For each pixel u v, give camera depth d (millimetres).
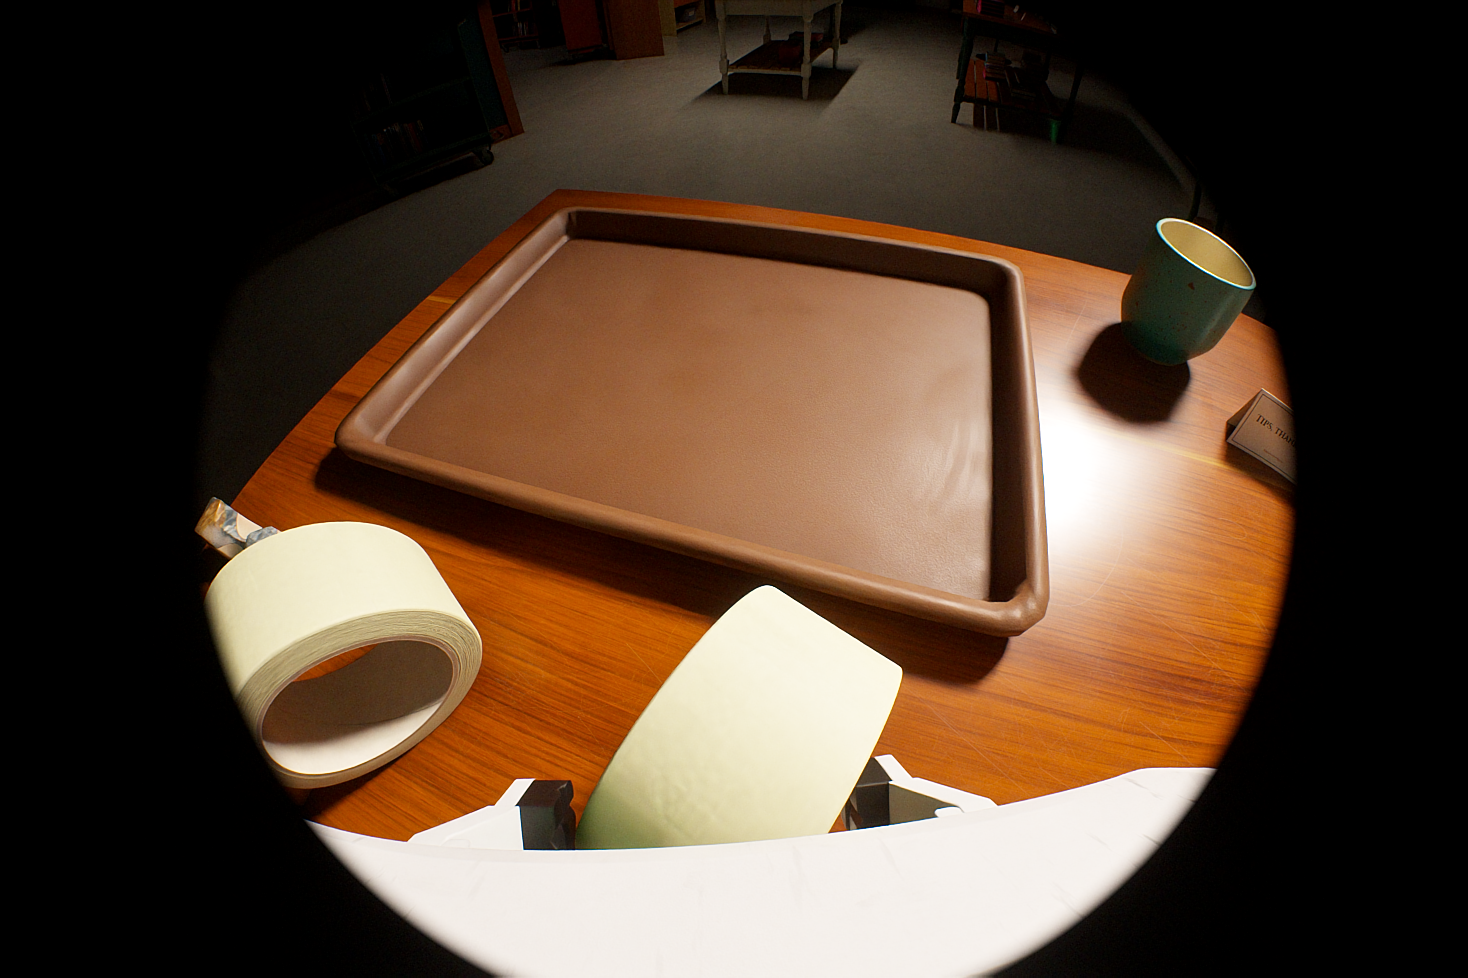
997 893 58
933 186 2486
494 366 340
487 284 370
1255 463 270
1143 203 2454
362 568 156
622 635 228
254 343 1983
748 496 267
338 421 321
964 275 375
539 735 202
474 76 2843
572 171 2778
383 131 2726
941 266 376
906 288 376
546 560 252
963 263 368
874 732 111
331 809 179
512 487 251
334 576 147
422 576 177
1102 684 204
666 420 303
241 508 279
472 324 365
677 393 316
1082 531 250
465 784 190
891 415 298
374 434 301
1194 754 180
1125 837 63
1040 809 77
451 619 174
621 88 3891
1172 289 277
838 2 3578
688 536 230
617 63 4553
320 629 131
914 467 275
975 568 238
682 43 5026
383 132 2731
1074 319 355
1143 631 216
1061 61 4992
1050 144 2940
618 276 400
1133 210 2386
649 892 64
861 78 3839
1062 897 53
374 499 279
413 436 304
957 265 371
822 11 6444
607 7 4213
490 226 2413
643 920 58
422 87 2593
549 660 222
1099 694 201
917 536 249
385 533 181
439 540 261
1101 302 369
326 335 1945
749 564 221
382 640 151
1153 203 2467
